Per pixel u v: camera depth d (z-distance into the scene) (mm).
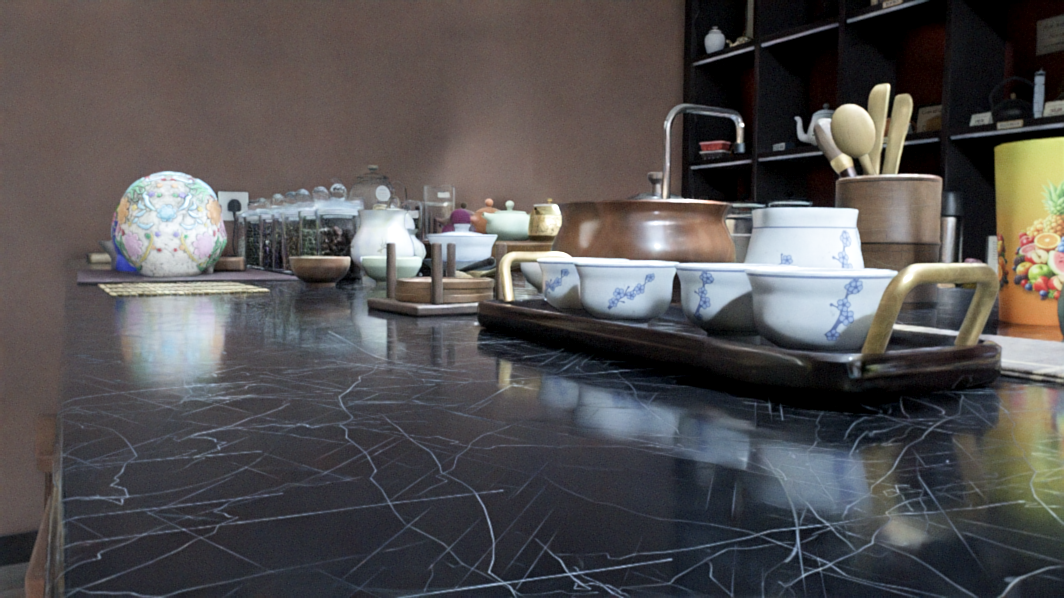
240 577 127
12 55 2133
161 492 170
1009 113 2247
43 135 2180
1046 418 250
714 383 309
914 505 165
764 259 537
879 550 141
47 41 2171
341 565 132
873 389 269
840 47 2621
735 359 299
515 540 144
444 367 344
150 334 456
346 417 244
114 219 1284
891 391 275
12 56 2134
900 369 275
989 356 300
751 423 240
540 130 2966
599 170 3110
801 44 2928
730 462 197
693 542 144
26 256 2177
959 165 2349
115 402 264
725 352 303
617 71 3124
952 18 2289
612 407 262
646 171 3225
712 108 1124
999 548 142
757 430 231
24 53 2147
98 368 334
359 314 593
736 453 206
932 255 679
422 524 152
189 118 2361
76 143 2220
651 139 3228
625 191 3179
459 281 603
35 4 2152
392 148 2682
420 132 2728
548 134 2984
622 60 3133
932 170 2646
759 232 546
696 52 3260
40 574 797
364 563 133
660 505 164
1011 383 314
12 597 1997
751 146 3117
